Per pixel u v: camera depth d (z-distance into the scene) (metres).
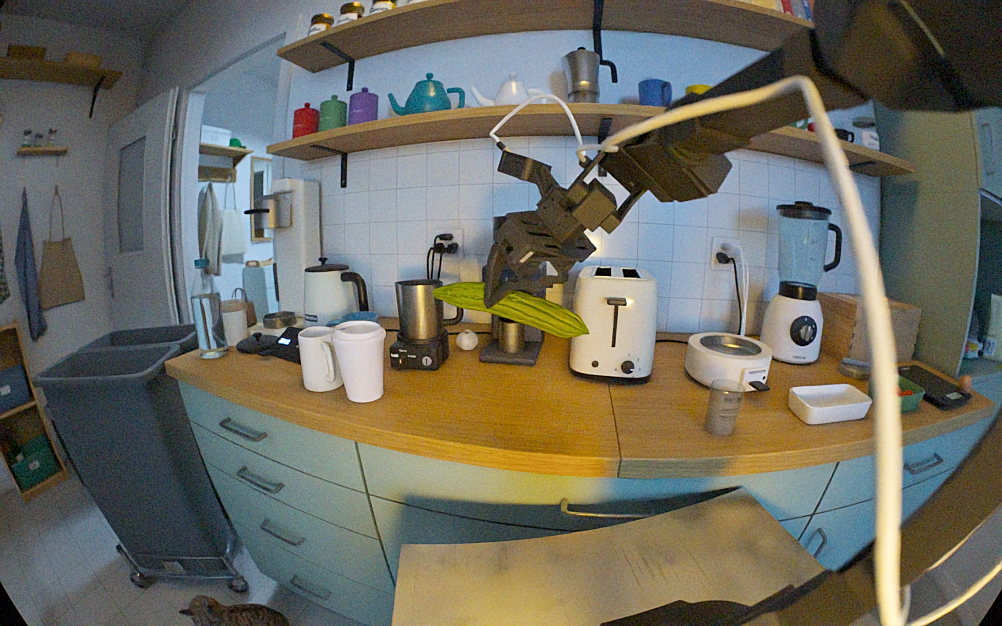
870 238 0.723
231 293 2.489
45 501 0.494
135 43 1.092
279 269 0.932
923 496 0.307
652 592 0.255
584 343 0.622
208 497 0.762
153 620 0.419
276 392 0.537
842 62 0.064
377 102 0.884
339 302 0.780
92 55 0.734
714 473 0.376
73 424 0.428
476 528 0.497
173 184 1.234
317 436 0.527
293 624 0.670
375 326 0.563
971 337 0.445
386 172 1.004
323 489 0.557
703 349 0.579
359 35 0.802
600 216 0.307
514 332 0.728
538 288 0.417
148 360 0.718
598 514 0.414
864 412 0.363
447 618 0.239
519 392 0.592
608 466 0.402
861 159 0.580
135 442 0.544
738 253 0.839
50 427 0.780
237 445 0.602
